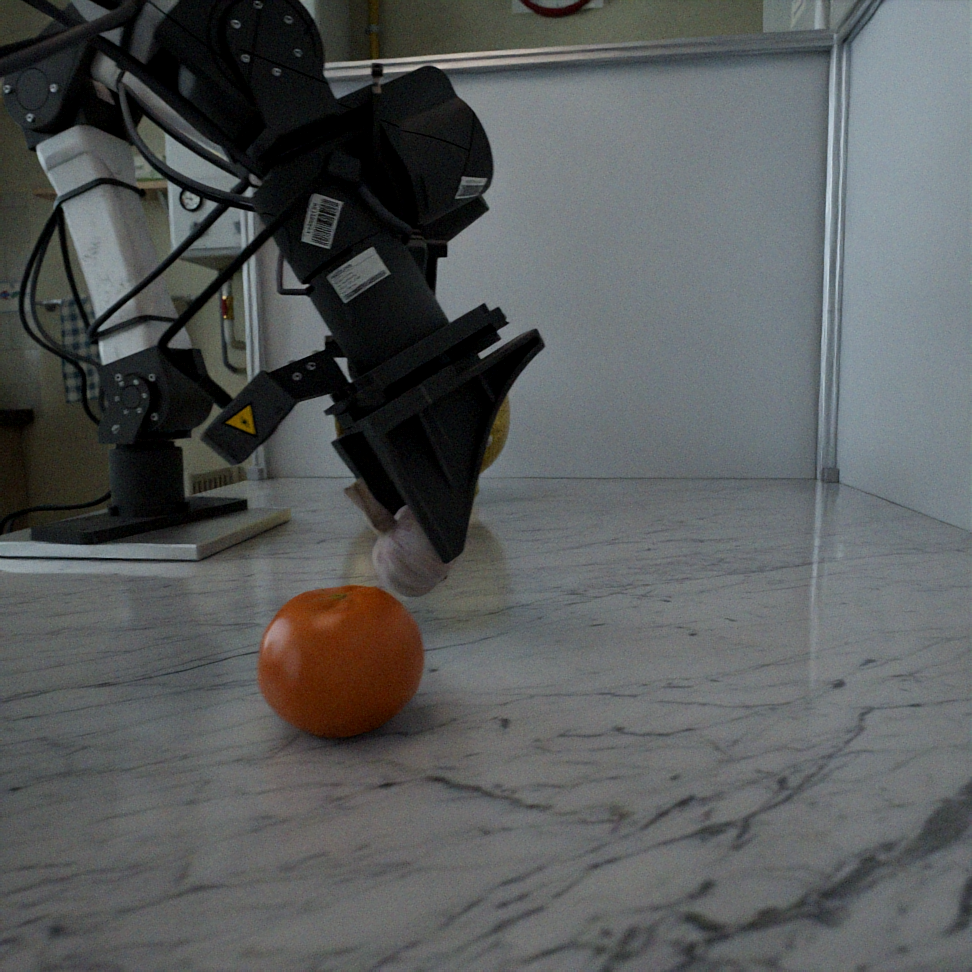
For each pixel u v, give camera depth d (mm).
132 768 273
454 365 422
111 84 640
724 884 205
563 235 1099
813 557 595
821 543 647
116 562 609
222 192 580
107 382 669
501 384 394
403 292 391
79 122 646
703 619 441
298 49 351
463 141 407
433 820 238
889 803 244
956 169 711
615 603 476
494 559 603
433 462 390
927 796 247
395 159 397
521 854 220
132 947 184
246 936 188
